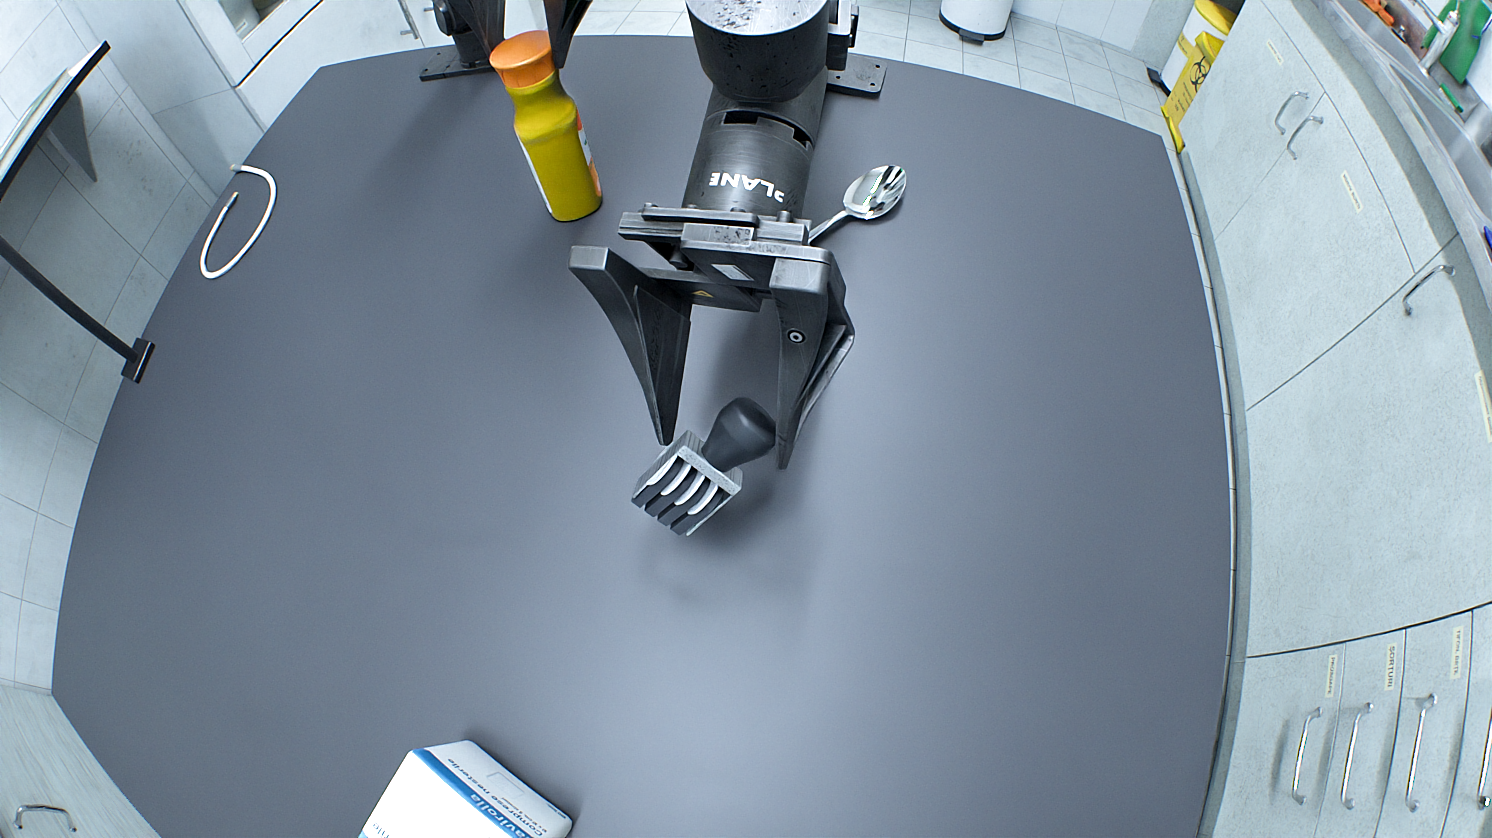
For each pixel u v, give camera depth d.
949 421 0.458
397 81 0.682
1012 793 0.347
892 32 1.780
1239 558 1.056
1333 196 0.756
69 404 0.631
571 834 0.344
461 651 0.397
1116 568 0.407
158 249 0.814
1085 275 0.512
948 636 0.396
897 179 0.533
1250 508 1.059
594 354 0.489
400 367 0.492
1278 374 0.959
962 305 0.499
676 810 0.353
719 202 0.254
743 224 0.232
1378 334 0.639
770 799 0.356
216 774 0.334
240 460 0.460
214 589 0.408
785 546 0.425
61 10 0.305
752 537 0.428
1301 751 0.578
